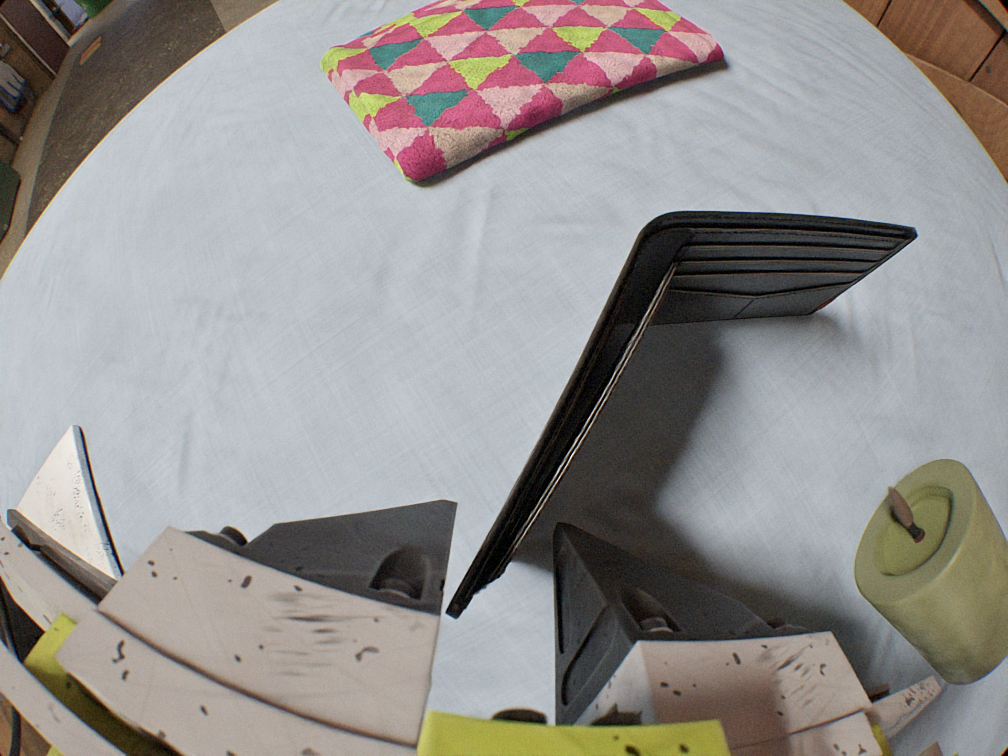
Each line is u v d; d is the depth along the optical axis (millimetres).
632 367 189
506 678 165
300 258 215
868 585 132
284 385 201
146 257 230
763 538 168
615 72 208
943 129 208
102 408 210
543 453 103
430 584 64
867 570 140
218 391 204
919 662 135
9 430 221
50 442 211
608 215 205
